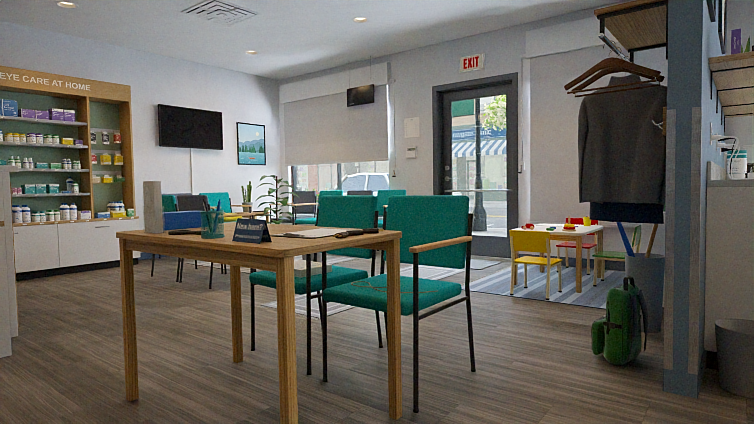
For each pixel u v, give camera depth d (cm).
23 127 514.3
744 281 219.2
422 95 623.0
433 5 477.6
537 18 520.5
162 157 639.6
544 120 522.6
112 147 587.1
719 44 313.5
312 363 245.4
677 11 196.0
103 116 578.3
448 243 206.2
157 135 633.7
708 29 220.6
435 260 233.4
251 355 258.7
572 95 503.1
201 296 403.0
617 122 267.0
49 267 504.5
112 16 492.5
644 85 255.1
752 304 217.8
